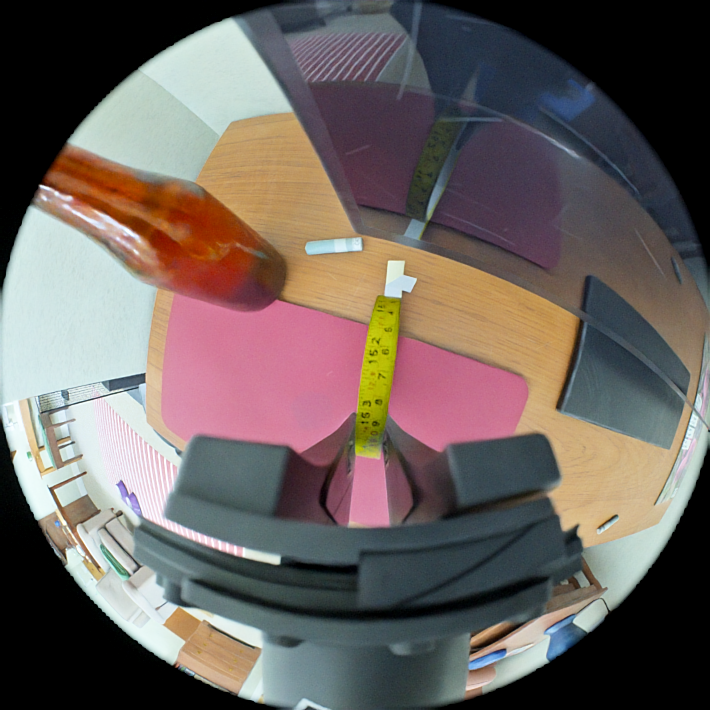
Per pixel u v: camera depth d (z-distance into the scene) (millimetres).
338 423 198
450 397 183
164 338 225
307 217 190
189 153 217
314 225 189
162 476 930
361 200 84
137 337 268
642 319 57
